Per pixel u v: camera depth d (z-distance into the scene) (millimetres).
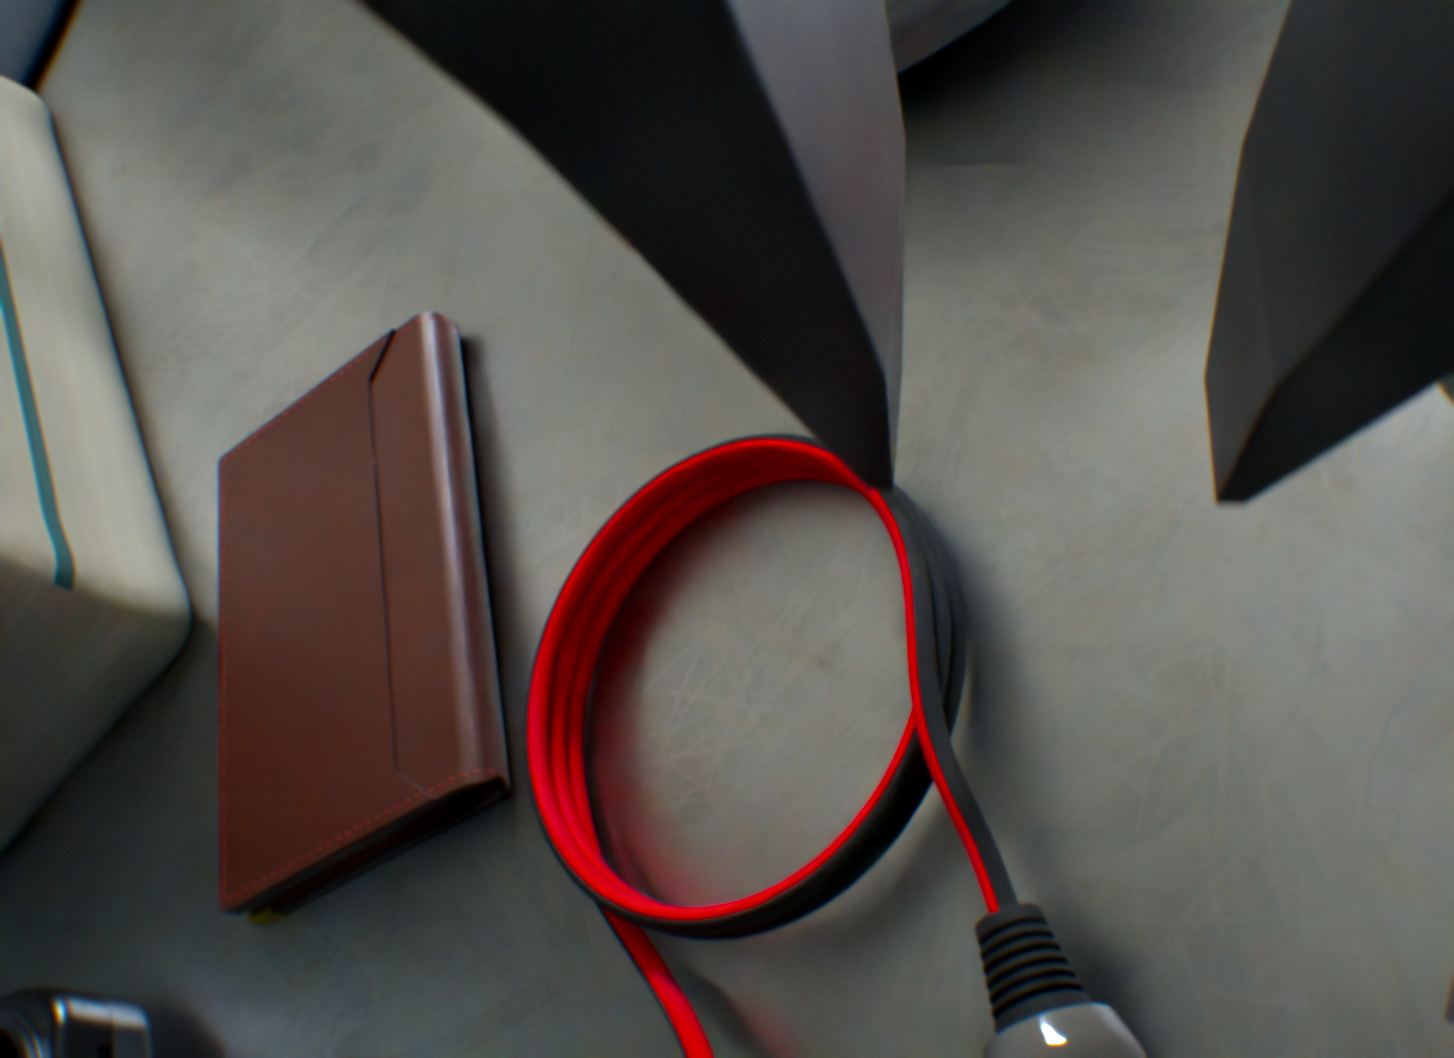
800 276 65
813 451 241
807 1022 222
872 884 223
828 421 80
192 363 401
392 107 384
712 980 234
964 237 255
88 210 476
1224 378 86
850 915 223
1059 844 207
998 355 242
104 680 351
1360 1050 176
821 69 63
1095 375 230
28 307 412
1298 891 186
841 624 243
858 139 71
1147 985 194
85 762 366
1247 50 233
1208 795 197
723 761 248
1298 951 184
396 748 280
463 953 268
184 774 339
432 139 367
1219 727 200
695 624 262
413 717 280
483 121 356
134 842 342
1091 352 232
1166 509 215
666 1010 226
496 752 272
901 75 277
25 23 544
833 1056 217
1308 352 68
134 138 473
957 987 209
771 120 54
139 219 451
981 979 208
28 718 350
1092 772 208
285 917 301
